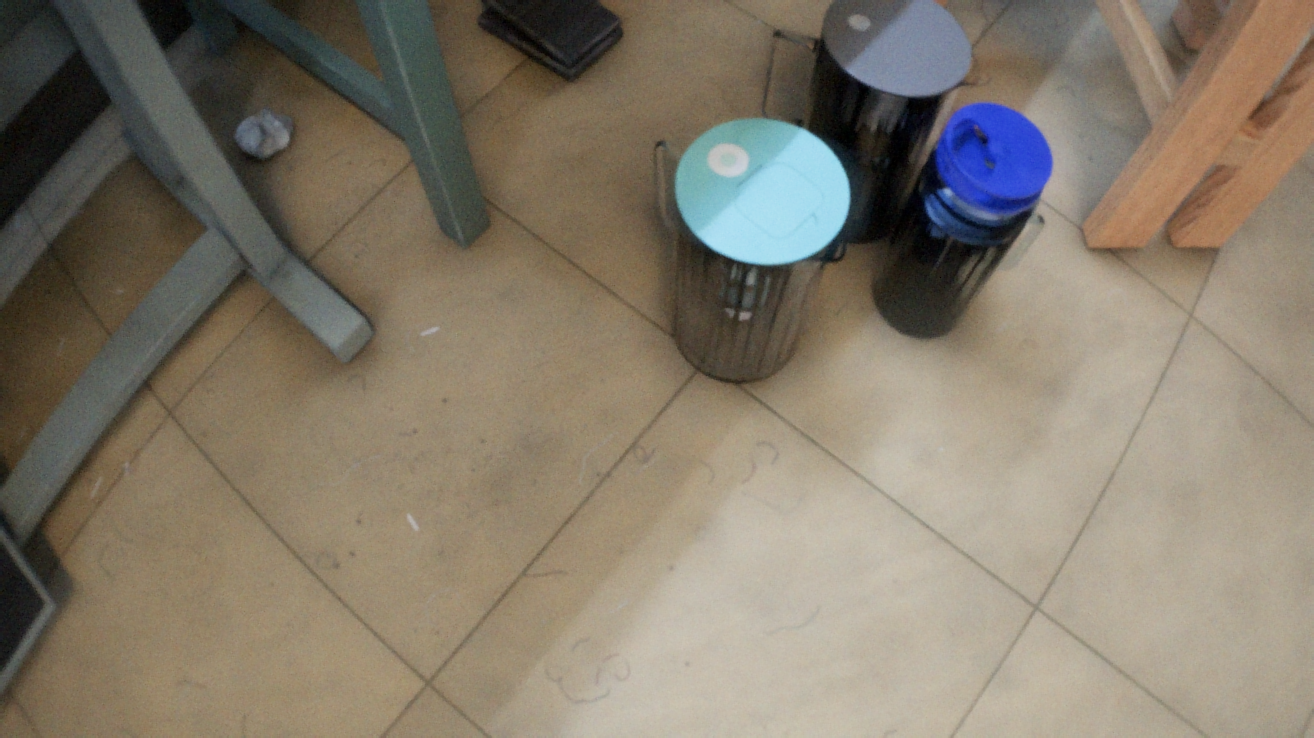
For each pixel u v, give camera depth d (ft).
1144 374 2.930
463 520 2.671
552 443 2.774
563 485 2.725
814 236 2.156
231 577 2.561
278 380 2.820
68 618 2.449
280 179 3.124
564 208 3.096
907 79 2.325
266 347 2.864
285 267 2.798
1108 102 3.407
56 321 2.875
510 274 2.992
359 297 2.944
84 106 3.145
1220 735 2.432
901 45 2.374
